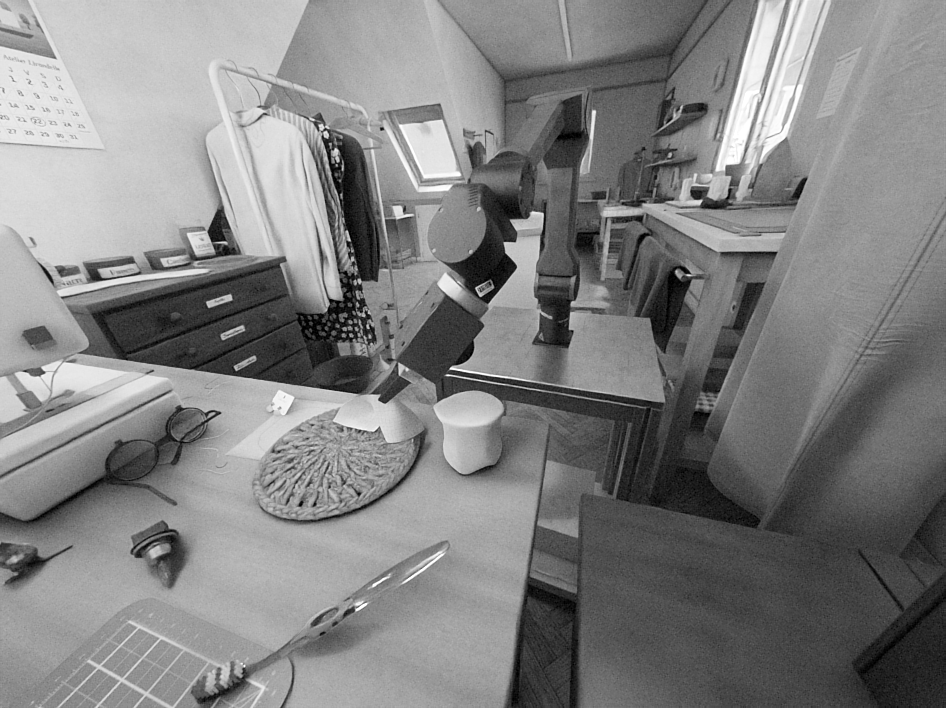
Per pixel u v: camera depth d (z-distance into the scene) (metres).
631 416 0.547
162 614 0.271
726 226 0.910
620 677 0.208
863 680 0.202
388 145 4.194
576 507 0.899
